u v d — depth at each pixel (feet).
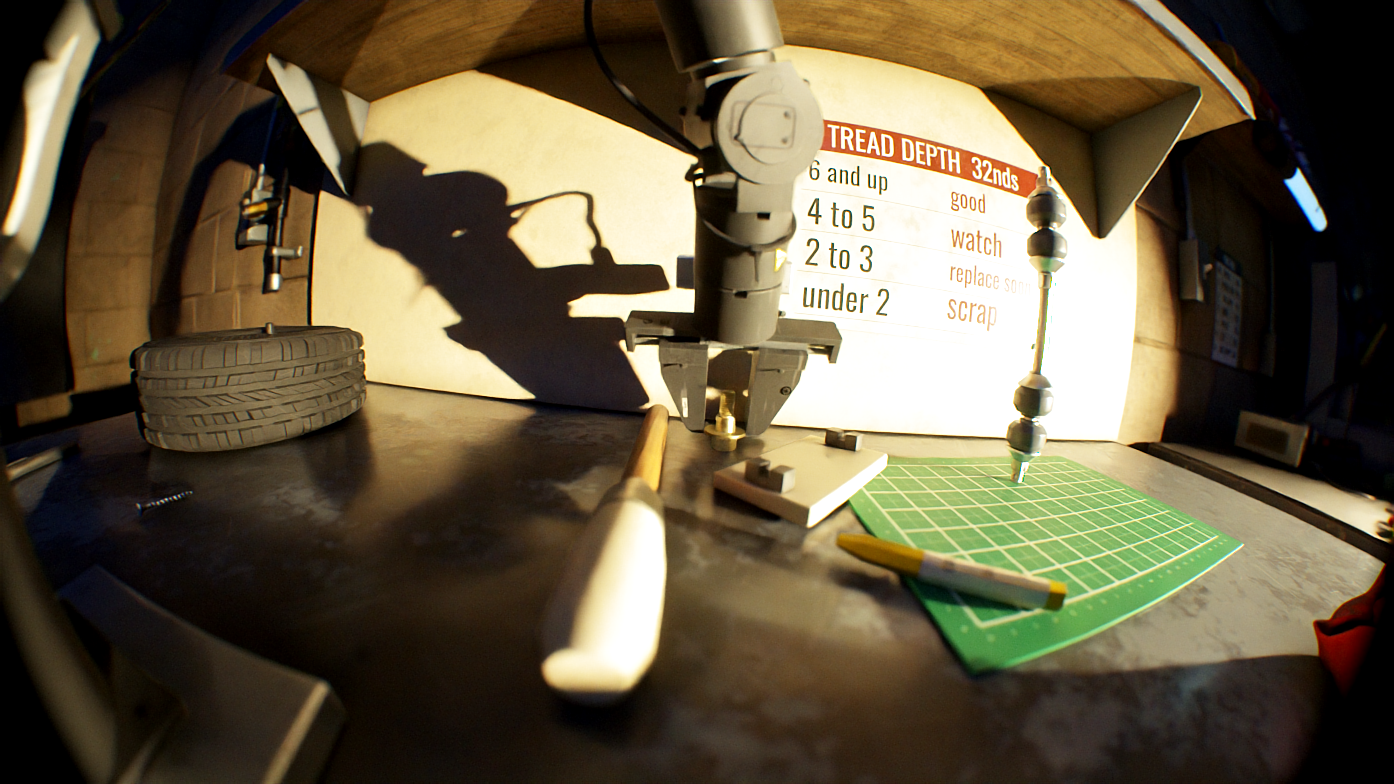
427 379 1.368
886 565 0.466
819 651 0.346
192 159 1.470
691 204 1.186
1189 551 0.321
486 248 1.267
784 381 0.900
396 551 0.421
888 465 0.910
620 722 0.252
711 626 0.388
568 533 0.557
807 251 1.171
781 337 0.826
